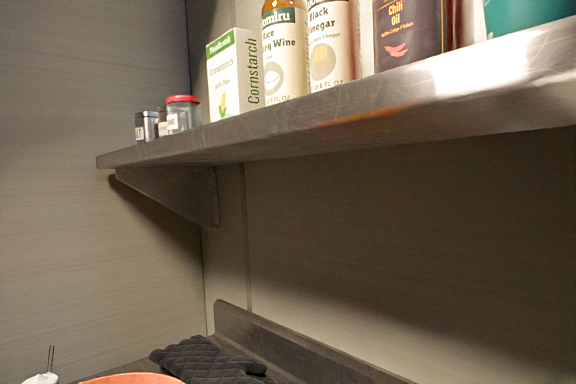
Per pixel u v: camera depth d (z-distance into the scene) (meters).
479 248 0.536
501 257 0.514
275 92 0.566
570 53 0.199
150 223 1.097
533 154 0.475
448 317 0.580
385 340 0.675
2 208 0.875
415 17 0.373
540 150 0.469
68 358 0.970
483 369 0.546
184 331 1.173
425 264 0.602
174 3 1.127
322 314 0.796
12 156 0.885
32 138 0.909
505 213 0.506
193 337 0.957
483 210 0.527
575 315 0.455
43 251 0.929
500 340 0.524
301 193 0.814
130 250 1.063
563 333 0.466
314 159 0.775
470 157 0.535
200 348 0.889
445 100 0.255
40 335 0.930
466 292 0.555
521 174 0.487
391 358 0.669
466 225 0.547
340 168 0.723
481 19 0.508
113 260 1.035
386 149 0.640
